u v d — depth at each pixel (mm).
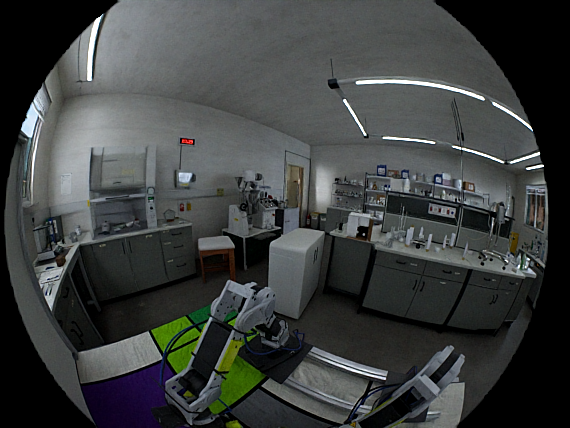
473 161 2305
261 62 1425
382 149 4284
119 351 348
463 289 895
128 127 1609
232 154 3334
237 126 3260
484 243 1029
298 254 1532
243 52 1206
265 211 3203
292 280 1609
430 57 544
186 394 197
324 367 481
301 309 1745
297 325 1615
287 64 1460
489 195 2046
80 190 1203
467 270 880
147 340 483
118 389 171
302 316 1761
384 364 941
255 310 294
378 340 1257
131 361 336
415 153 3635
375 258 1573
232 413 272
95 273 1141
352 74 1456
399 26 385
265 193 3398
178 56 1033
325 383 404
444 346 810
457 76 500
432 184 3190
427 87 1065
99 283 1177
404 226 1889
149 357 401
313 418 260
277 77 1775
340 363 468
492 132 773
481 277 735
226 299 313
